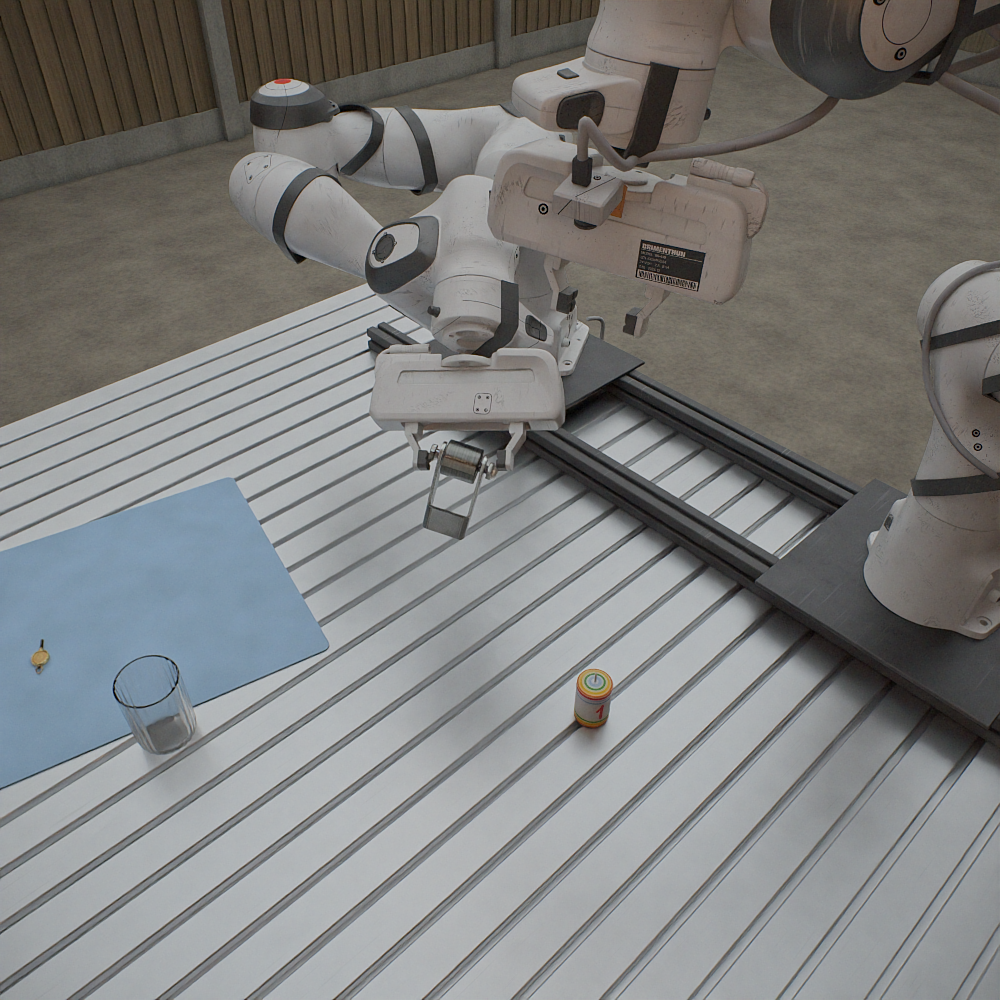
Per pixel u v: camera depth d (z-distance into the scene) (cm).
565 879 85.5
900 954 81.6
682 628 109.6
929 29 50.5
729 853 87.6
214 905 83.3
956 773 95.9
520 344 94.9
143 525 122.8
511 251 92.9
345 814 90.4
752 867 86.5
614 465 127.4
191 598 112.5
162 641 107.2
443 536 121.8
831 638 107.6
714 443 135.8
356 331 163.3
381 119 124.3
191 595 112.9
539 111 56.6
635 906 83.6
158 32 426.0
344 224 110.7
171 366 153.9
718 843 88.4
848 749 96.7
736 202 60.3
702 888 85.4
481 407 89.0
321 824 89.6
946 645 101.8
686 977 78.8
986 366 86.3
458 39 548.2
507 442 138.1
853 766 95.1
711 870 86.3
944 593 101.3
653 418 144.8
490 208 68.1
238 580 114.9
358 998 77.3
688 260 63.1
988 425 92.1
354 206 111.5
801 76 54.1
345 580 115.4
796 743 97.2
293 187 108.1
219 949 80.4
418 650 106.7
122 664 104.5
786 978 78.8
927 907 83.7
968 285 88.5
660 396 140.8
